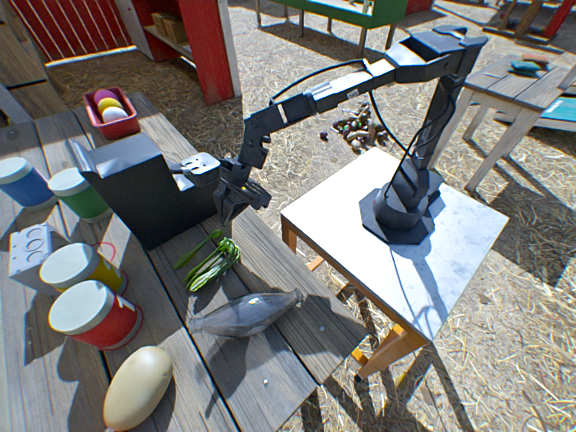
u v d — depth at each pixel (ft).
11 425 1.165
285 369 1.321
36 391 1.248
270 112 1.304
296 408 1.217
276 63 11.132
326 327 1.460
